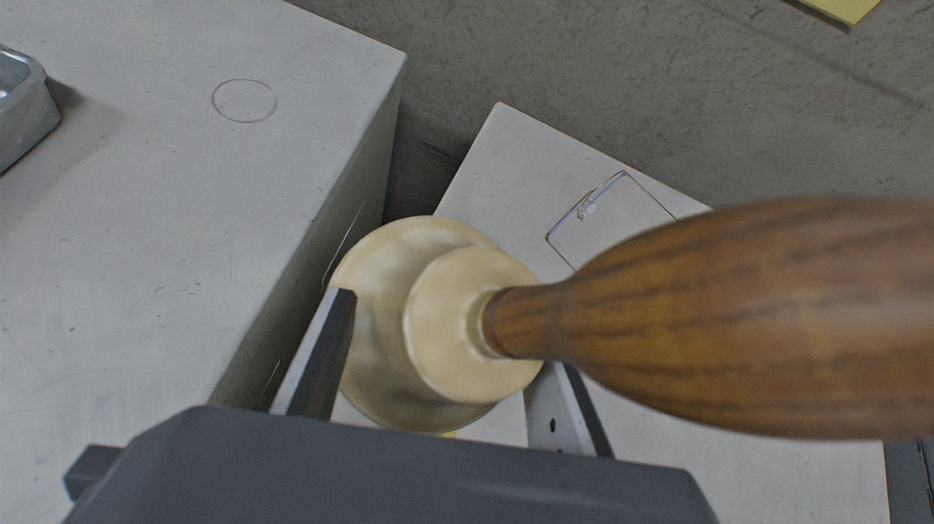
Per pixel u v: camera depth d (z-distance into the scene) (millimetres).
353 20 565
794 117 491
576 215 458
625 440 365
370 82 463
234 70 428
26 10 401
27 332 294
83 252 324
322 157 409
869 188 532
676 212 495
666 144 571
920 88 430
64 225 329
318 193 391
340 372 125
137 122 379
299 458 70
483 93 595
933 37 395
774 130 510
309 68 451
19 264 310
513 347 92
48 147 351
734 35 443
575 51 508
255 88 424
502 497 72
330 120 429
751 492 372
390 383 142
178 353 310
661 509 77
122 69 398
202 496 62
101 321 307
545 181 468
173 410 294
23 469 263
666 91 513
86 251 324
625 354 51
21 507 256
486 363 114
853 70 435
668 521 76
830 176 536
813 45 429
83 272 318
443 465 75
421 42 561
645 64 495
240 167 384
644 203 489
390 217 922
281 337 438
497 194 445
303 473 68
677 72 491
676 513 77
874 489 402
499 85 577
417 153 734
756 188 583
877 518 390
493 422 346
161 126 383
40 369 287
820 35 420
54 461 268
